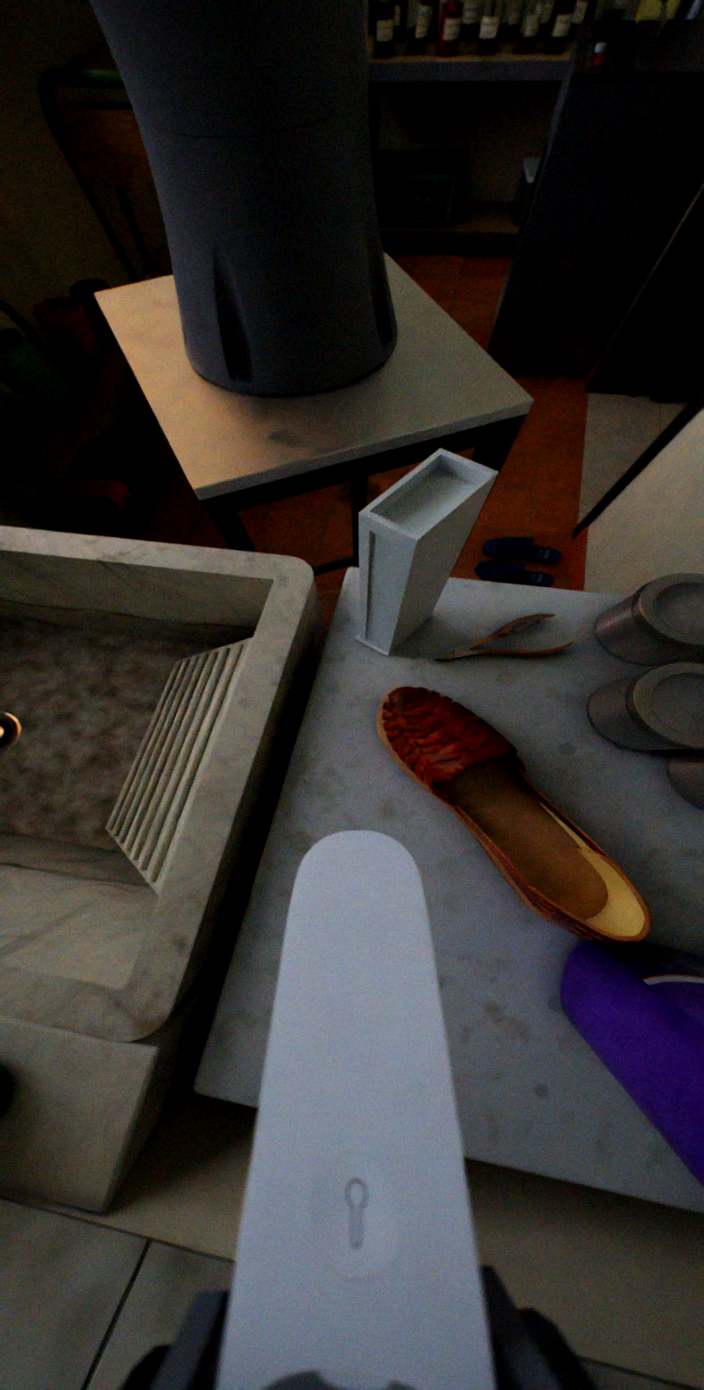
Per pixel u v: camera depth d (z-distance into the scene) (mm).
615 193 1081
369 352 374
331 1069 71
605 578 1078
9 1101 218
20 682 563
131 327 433
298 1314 52
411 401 377
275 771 363
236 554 333
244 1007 252
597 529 1196
